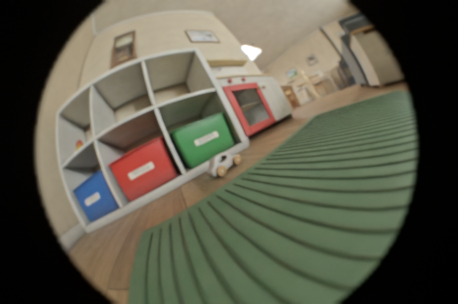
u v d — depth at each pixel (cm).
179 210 22.9
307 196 10.1
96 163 48.1
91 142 28.5
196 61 61.9
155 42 77.9
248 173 25.3
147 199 38.9
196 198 26.2
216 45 113.9
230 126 66.1
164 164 46.7
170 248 10.0
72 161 21.5
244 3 103.3
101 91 36.8
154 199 40.4
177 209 23.8
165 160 47.1
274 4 101.1
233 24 170.3
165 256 8.8
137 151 41.3
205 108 81.7
